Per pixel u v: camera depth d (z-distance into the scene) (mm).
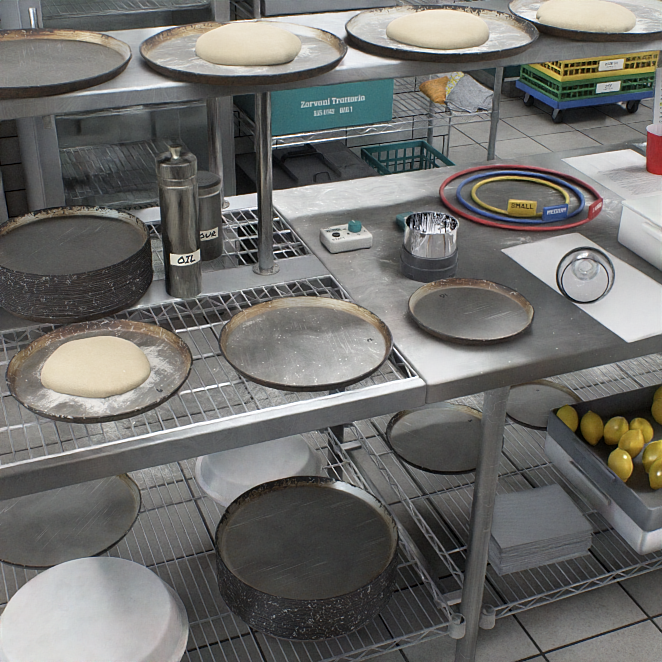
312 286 1984
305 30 1994
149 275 1899
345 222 2199
